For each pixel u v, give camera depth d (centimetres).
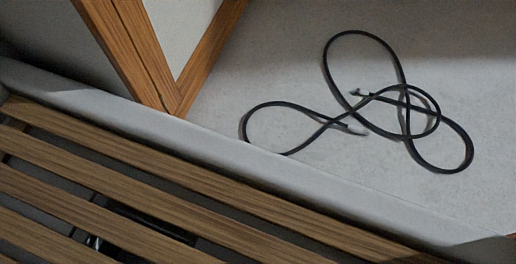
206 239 43.0
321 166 66.9
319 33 80.4
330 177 43.5
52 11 41.0
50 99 50.7
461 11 81.5
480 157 66.2
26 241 43.5
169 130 47.2
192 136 46.7
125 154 48.0
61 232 46.6
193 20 63.3
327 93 73.6
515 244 39.3
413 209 41.4
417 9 82.3
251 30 81.6
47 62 56.1
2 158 50.2
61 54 51.0
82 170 47.2
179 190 48.3
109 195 45.6
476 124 69.2
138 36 48.3
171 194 45.5
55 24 43.6
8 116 52.4
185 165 46.9
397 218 41.0
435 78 74.0
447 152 67.0
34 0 40.4
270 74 76.2
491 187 63.7
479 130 68.6
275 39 80.2
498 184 63.9
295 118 71.5
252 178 44.6
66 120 50.7
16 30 49.9
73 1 37.3
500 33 78.3
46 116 51.1
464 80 73.5
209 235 42.9
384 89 71.6
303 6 84.1
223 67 77.5
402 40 78.6
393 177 65.4
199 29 66.8
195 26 64.8
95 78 53.9
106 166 50.3
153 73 55.2
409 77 74.4
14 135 50.0
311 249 44.3
